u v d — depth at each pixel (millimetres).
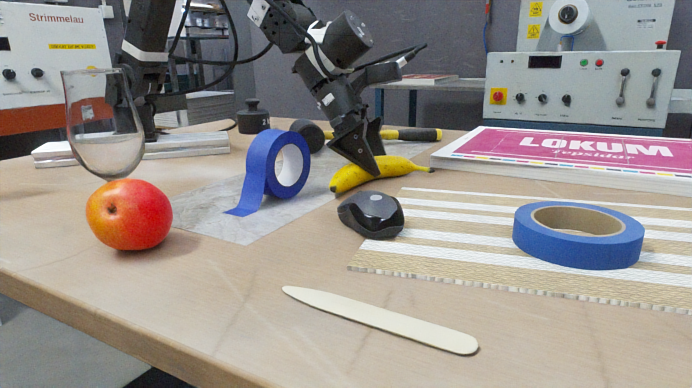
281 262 413
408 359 281
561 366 273
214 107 5868
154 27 736
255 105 1064
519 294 354
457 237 452
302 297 346
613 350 287
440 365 275
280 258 421
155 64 784
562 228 468
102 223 397
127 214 399
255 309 338
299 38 617
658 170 617
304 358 283
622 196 582
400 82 2549
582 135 871
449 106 3264
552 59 1983
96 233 404
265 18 636
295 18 619
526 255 411
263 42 3908
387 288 365
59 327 1800
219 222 511
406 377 266
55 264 415
